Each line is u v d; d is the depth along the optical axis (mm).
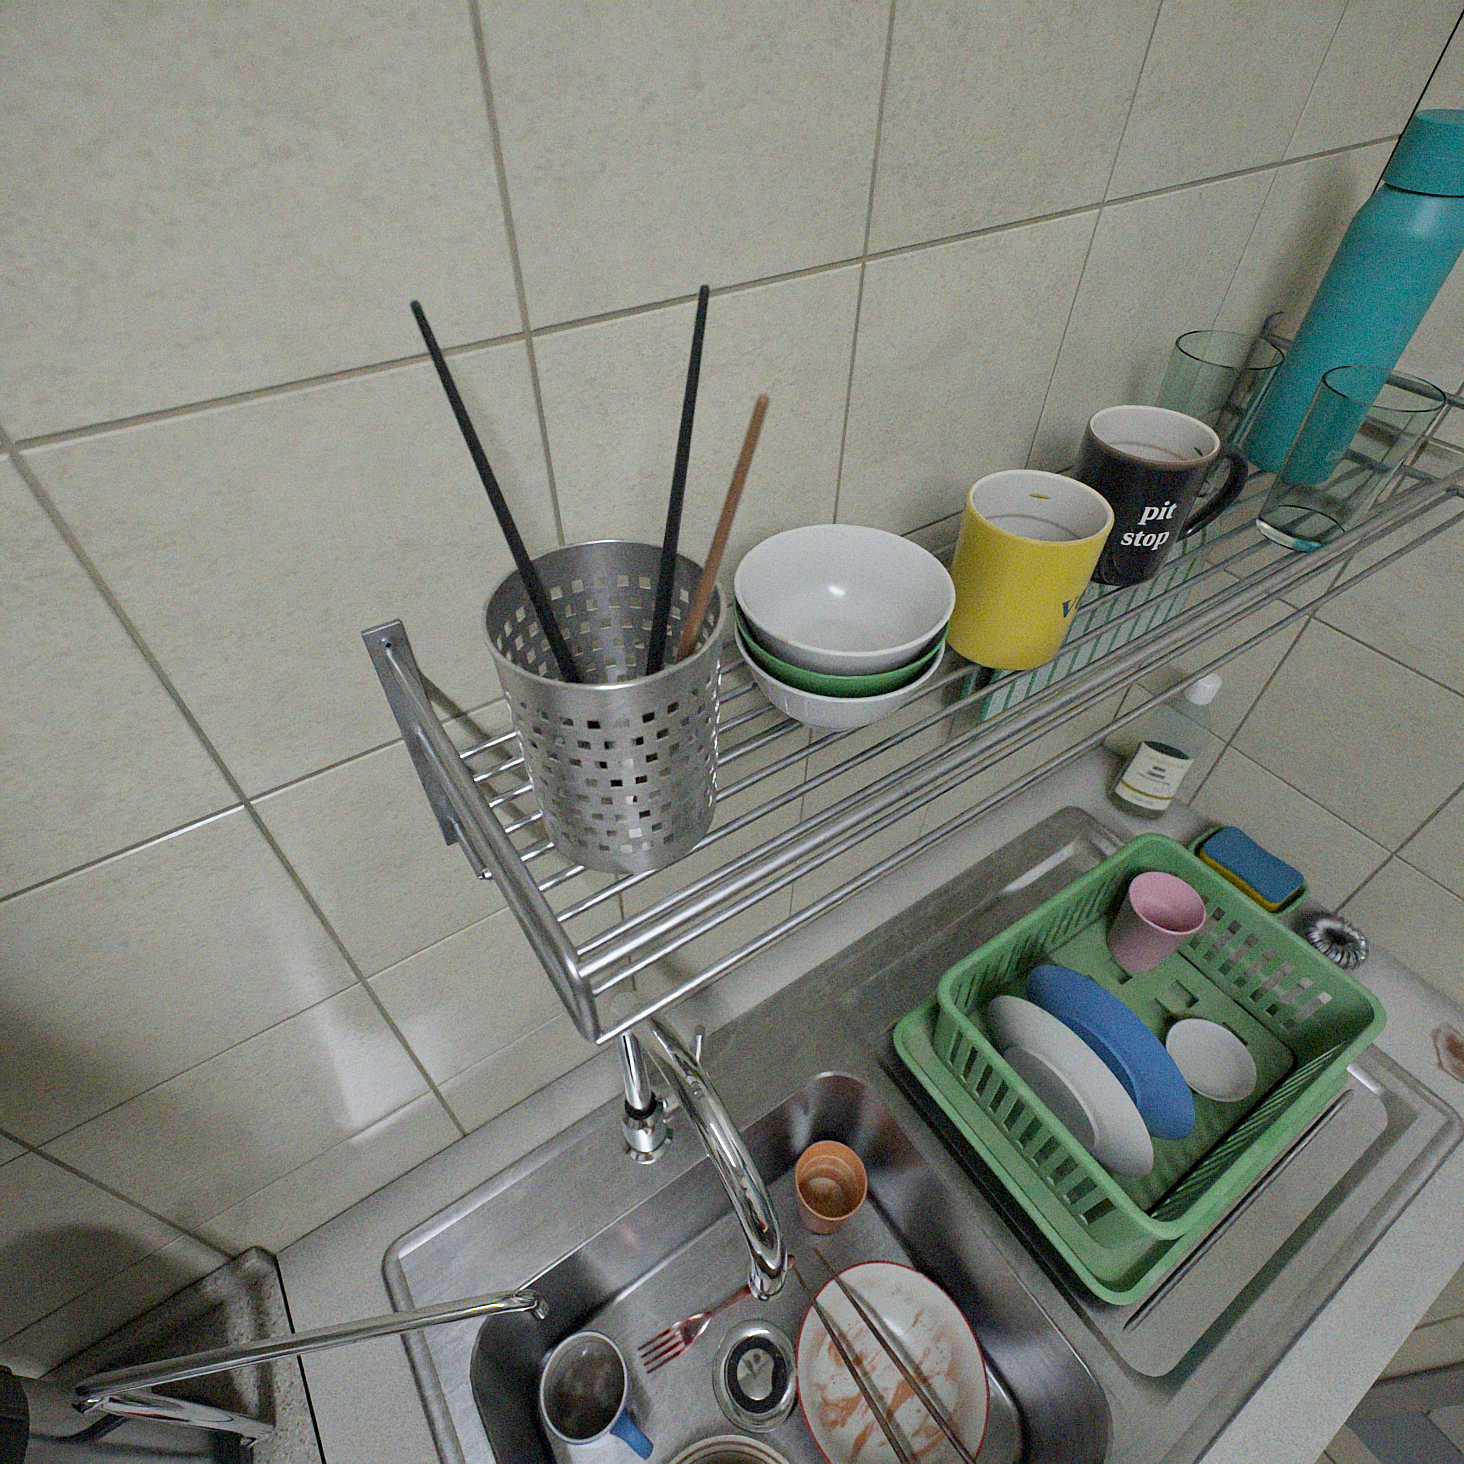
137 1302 666
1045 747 1071
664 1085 779
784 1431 803
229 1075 562
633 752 338
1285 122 580
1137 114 498
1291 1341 698
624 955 309
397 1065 670
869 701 408
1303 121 591
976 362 550
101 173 265
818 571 472
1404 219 553
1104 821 1089
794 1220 928
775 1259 492
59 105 251
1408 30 595
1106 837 1066
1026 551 445
